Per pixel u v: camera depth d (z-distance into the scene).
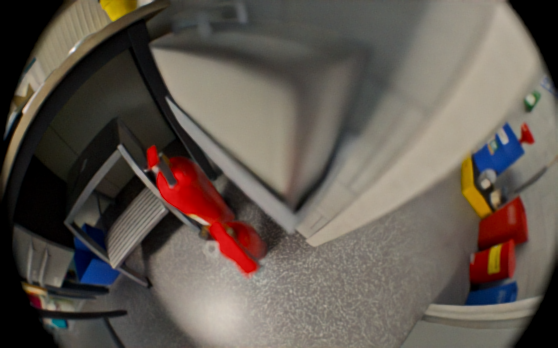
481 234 0.637
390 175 0.165
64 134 0.253
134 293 0.488
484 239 0.573
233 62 0.079
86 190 0.292
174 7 0.180
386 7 0.060
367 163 0.199
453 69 0.058
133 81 0.514
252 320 0.533
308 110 0.071
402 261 0.663
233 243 0.231
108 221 0.662
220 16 0.160
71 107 0.240
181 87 0.204
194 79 0.152
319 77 0.054
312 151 0.109
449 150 0.093
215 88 0.130
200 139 0.274
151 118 0.759
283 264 0.672
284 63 0.059
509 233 0.311
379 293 0.590
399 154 0.147
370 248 0.708
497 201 0.568
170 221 0.729
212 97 0.154
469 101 0.056
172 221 0.730
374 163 0.190
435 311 0.424
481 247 0.597
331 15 0.094
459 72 0.053
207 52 0.086
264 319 0.539
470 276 0.516
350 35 0.101
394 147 0.153
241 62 0.075
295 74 0.061
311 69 0.055
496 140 0.588
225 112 0.160
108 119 0.498
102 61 0.140
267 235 0.735
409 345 0.356
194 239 0.698
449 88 0.069
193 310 0.521
